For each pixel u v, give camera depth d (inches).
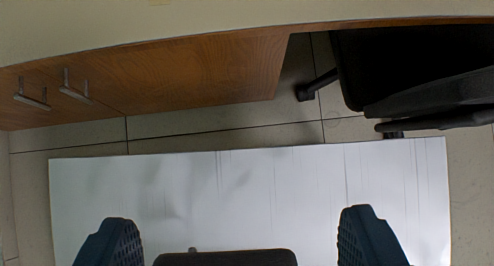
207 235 20.62
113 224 6.01
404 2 21.58
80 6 21.86
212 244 20.57
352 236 5.76
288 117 51.18
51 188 20.98
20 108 36.56
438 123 20.09
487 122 16.35
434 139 20.92
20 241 50.01
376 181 20.76
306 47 52.06
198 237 20.61
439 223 20.45
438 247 20.31
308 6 21.61
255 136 50.99
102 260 5.25
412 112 23.36
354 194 20.71
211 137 51.06
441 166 20.77
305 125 51.03
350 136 50.81
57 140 51.35
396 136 47.70
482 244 48.96
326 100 51.32
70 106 38.86
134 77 31.68
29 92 31.41
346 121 51.01
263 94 44.29
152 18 21.69
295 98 51.40
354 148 20.95
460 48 32.90
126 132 51.34
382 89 33.09
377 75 33.15
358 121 50.98
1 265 45.40
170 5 21.75
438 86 18.30
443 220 20.46
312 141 50.82
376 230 5.49
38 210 50.43
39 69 26.04
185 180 20.92
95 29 21.69
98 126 51.45
